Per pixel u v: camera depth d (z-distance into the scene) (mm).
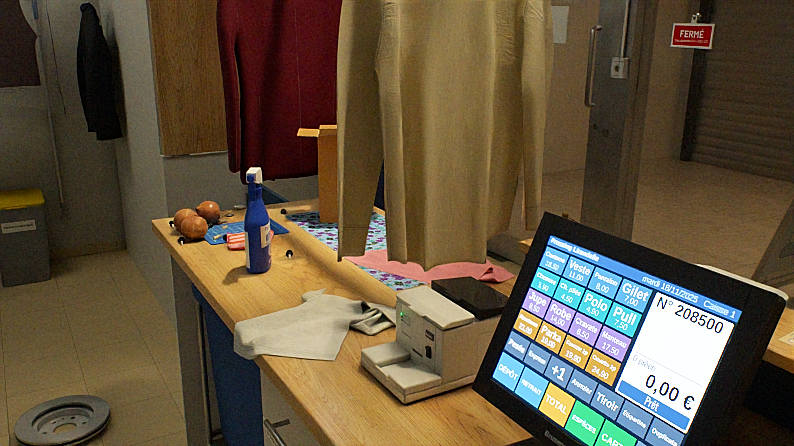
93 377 3023
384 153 1361
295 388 1204
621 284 880
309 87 2203
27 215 3931
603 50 3571
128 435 2614
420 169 1447
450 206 1530
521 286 1012
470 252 1567
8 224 3893
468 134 1502
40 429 2629
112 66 4050
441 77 1432
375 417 1121
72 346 3299
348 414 1128
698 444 742
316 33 2176
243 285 1654
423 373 1188
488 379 1012
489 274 1706
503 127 1598
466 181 1529
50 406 2698
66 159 4326
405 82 1404
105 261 4418
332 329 1416
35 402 2826
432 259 1528
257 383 1781
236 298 1579
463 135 1500
